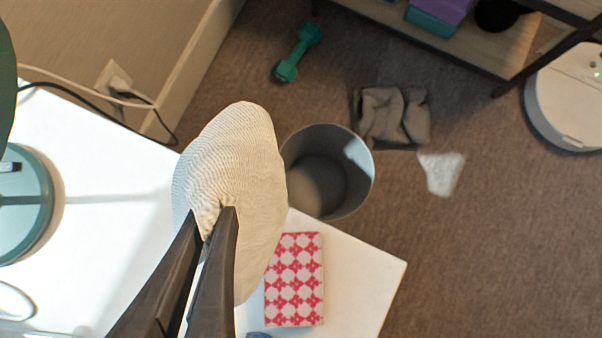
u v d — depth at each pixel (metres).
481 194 1.268
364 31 1.346
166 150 0.503
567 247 1.251
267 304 0.451
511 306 1.214
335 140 1.106
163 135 1.202
